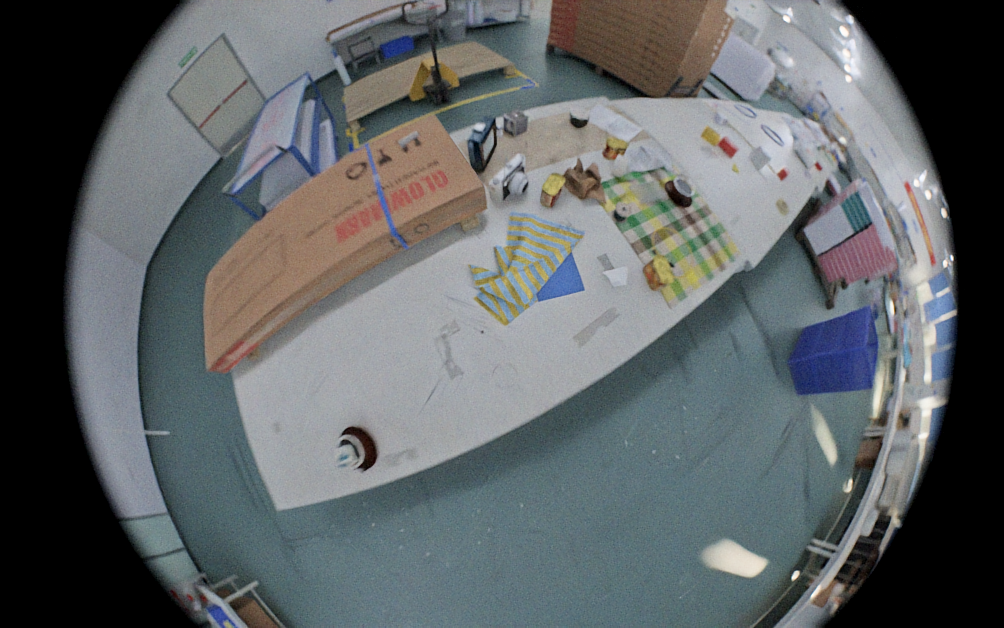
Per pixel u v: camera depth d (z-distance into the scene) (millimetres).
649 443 1308
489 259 831
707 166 1000
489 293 798
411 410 704
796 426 1229
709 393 1377
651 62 1690
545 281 799
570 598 979
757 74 1947
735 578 809
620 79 2356
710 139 1045
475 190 724
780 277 1623
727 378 1398
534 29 2920
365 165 762
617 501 1211
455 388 725
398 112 2092
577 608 939
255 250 681
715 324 1505
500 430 693
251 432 638
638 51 1684
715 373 1412
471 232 858
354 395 710
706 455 1258
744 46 1793
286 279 646
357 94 2092
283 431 656
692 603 801
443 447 677
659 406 1369
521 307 781
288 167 1062
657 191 924
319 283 676
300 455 637
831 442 1083
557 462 1294
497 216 876
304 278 647
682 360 1443
